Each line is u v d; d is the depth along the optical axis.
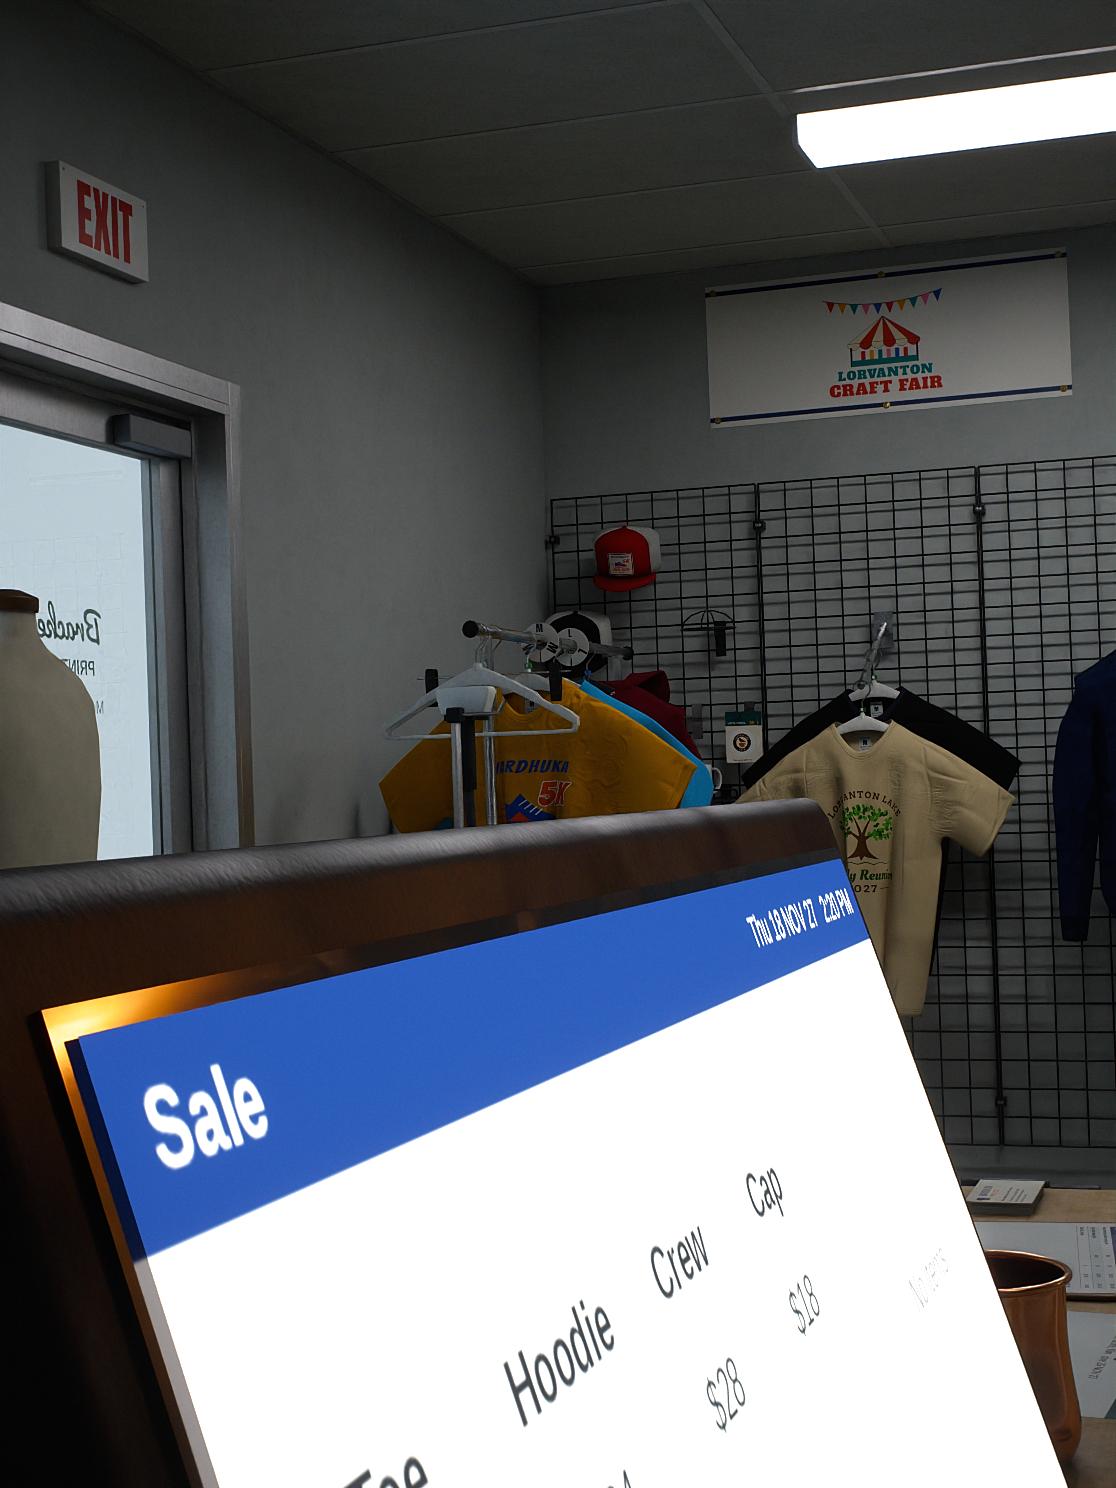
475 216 5.449
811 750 5.587
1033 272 5.818
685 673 6.129
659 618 6.153
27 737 3.032
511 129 4.725
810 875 0.315
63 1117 0.123
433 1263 0.157
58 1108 0.123
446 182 5.132
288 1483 0.129
